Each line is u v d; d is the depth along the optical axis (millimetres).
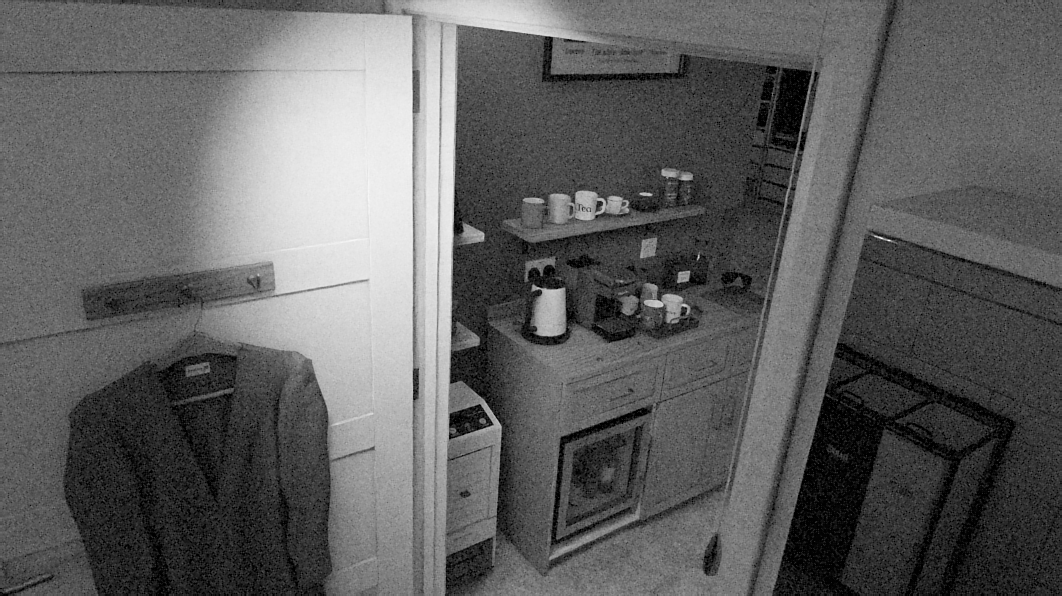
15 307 1243
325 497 1684
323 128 1448
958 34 656
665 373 2747
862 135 742
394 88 1494
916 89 695
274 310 1526
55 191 1223
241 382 1473
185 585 1553
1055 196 617
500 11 1205
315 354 1619
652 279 3271
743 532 958
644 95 2873
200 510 1535
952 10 657
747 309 3066
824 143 763
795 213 815
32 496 1378
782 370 859
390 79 1482
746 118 3275
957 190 643
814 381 848
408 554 1998
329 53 1394
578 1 1036
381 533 1913
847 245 782
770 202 8094
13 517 1364
